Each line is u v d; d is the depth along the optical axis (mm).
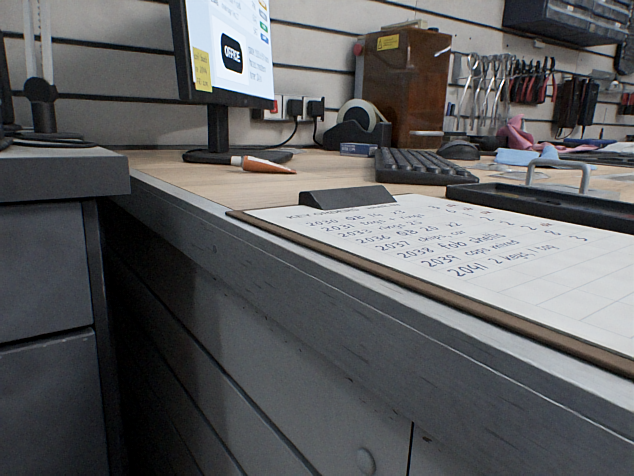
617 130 2300
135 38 930
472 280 221
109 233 938
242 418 470
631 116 2355
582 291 211
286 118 1127
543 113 1870
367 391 291
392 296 210
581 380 146
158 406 775
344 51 1233
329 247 275
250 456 466
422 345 197
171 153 929
